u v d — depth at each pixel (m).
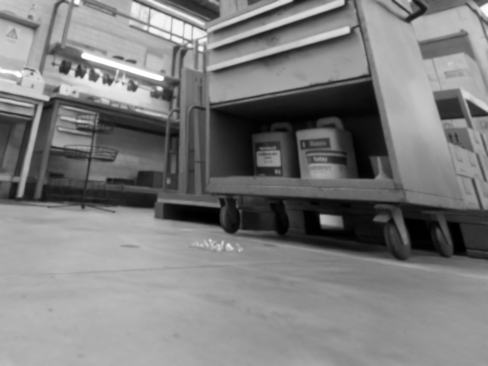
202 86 2.569
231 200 1.435
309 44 1.341
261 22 1.559
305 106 1.482
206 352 0.272
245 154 1.670
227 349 0.281
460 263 1.008
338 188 1.098
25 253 0.624
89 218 1.618
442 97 2.450
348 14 1.263
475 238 1.221
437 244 1.136
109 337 0.286
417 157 1.097
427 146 1.173
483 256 1.191
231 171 1.581
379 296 0.509
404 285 0.608
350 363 0.273
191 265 0.636
